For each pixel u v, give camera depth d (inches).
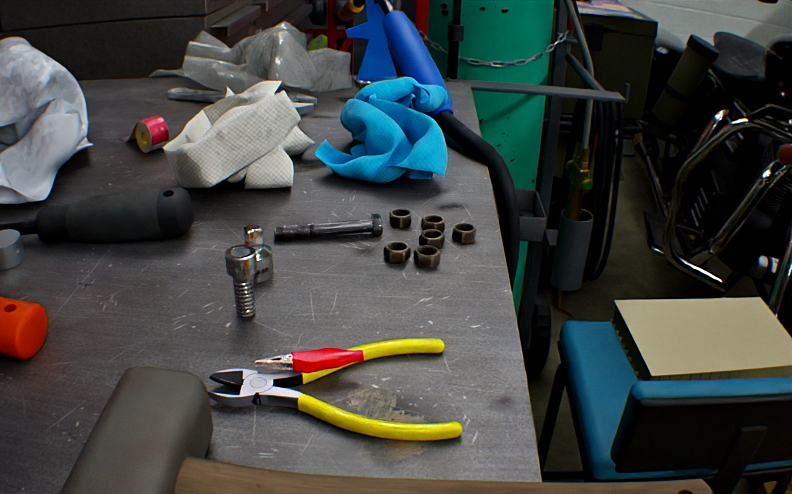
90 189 21.58
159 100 31.09
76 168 23.29
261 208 20.49
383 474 11.22
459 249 18.53
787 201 57.01
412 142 23.29
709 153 56.83
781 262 51.28
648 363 36.17
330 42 93.90
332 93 32.03
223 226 19.36
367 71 32.92
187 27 48.02
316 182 22.35
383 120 22.24
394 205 20.92
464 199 21.47
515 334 15.05
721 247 63.89
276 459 11.43
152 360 13.71
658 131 69.33
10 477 10.21
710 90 80.62
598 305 80.56
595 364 38.67
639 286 84.67
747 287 84.63
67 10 47.38
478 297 16.40
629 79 65.08
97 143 25.70
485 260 18.03
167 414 10.02
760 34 114.02
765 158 65.98
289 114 20.28
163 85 33.62
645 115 106.06
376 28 32.03
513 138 47.54
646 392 27.95
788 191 57.29
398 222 19.44
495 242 18.95
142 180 22.30
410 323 15.36
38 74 20.29
